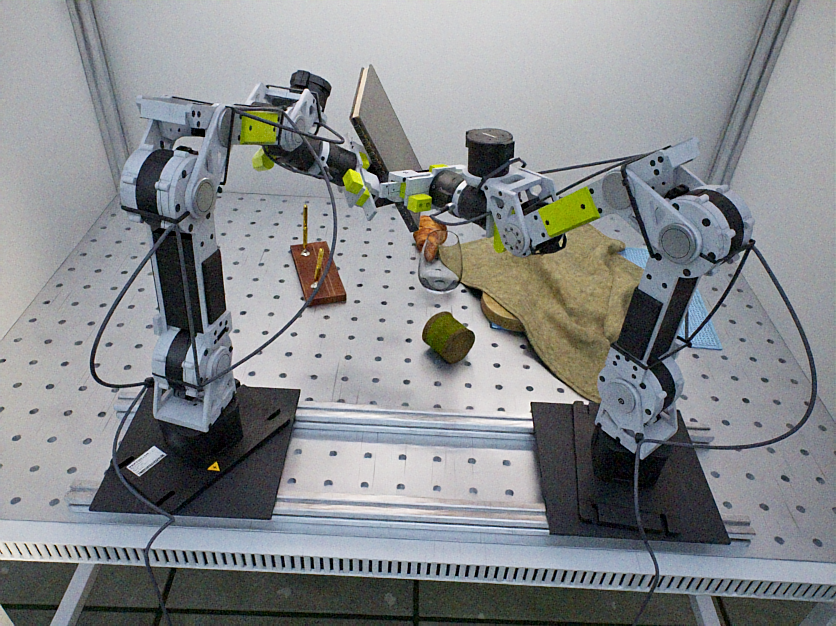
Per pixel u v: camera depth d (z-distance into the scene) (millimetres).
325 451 964
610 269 1355
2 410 1008
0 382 1042
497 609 1596
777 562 862
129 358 1097
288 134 878
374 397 1053
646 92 1375
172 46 1345
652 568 846
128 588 1596
